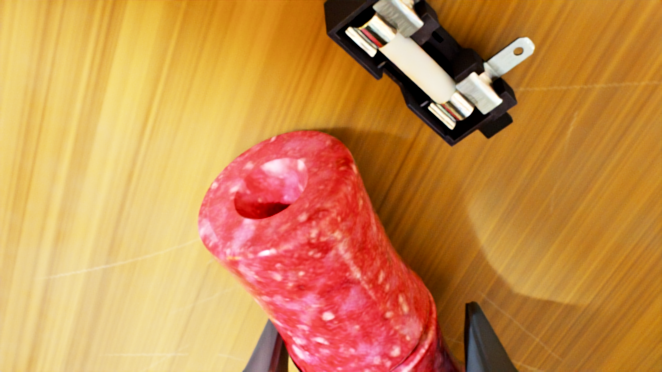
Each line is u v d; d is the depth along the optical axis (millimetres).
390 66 185
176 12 178
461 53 181
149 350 244
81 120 193
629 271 234
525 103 197
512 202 216
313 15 180
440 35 179
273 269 177
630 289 239
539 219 220
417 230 220
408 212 216
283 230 176
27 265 220
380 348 197
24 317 232
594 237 226
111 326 237
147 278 226
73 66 184
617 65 192
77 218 211
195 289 229
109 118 193
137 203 209
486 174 210
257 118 196
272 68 188
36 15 176
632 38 188
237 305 234
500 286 235
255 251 175
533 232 223
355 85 192
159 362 247
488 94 181
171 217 213
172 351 245
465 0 180
